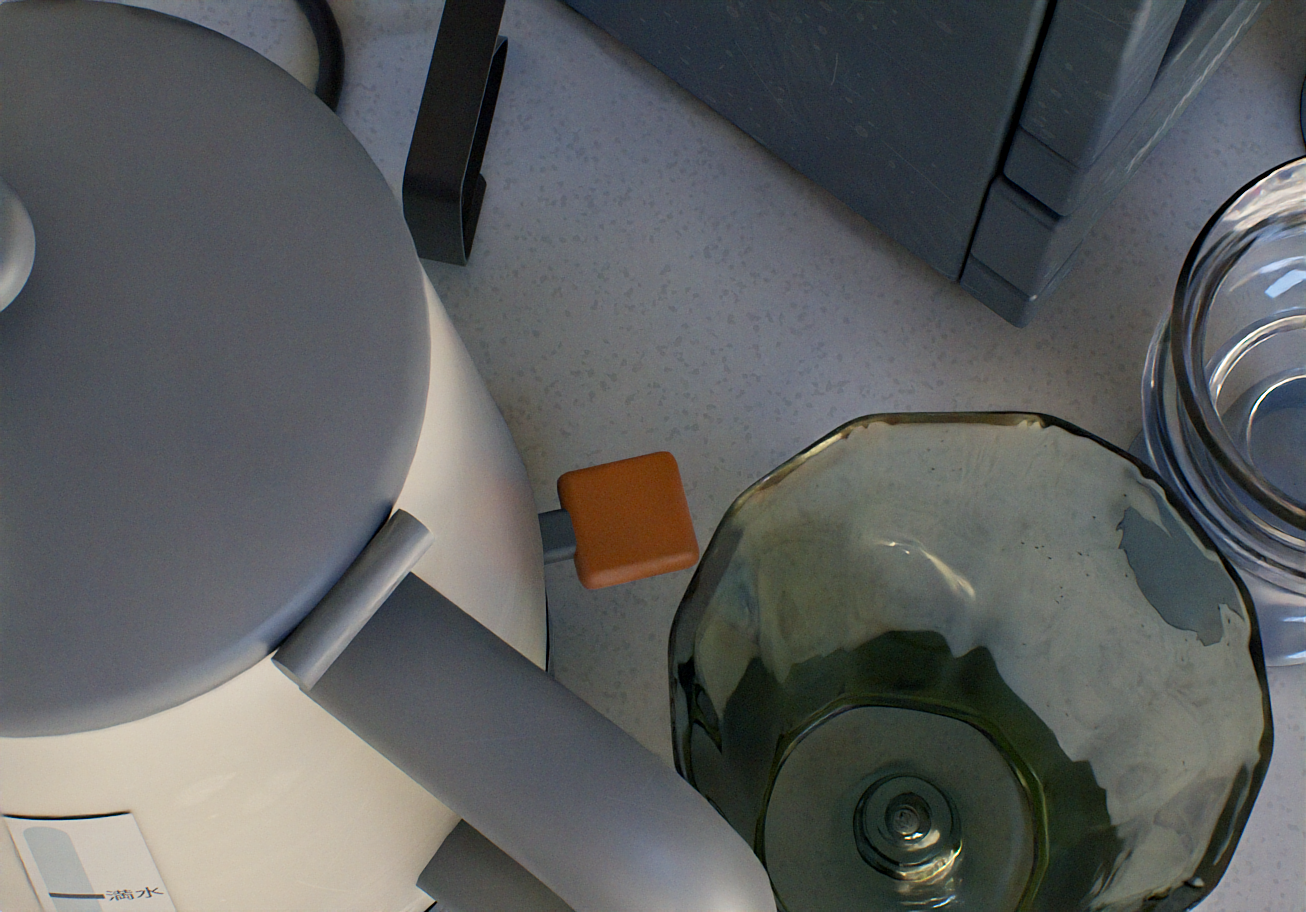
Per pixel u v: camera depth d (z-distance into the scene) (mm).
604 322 642
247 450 428
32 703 420
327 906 522
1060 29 517
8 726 420
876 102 587
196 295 434
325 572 427
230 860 485
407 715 433
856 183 624
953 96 562
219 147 444
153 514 425
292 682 442
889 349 641
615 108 658
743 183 653
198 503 426
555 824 427
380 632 436
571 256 646
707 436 634
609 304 643
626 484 584
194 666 422
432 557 464
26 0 456
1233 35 615
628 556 579
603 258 646
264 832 481
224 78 449
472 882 536
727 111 639
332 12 659
